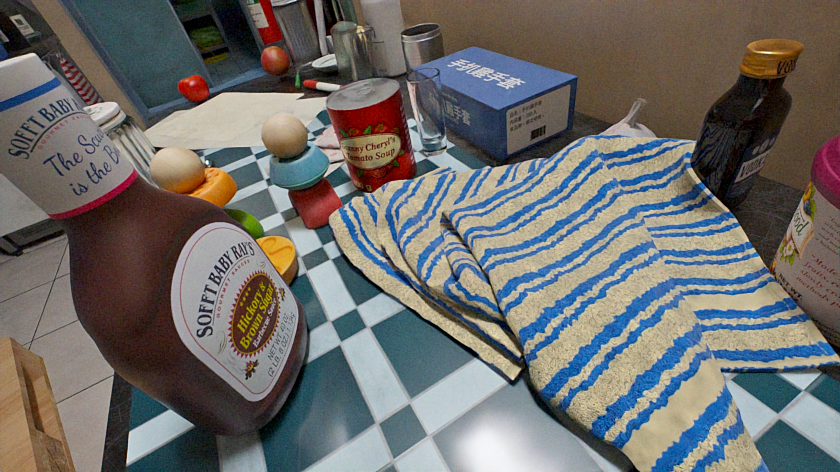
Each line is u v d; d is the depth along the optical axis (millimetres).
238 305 228
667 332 229
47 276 1828
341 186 491
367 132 408
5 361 1241
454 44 763
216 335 211
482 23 660
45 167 155
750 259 286
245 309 233
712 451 190
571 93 464
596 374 221
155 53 3546
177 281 193
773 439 207
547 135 484
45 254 1989
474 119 481
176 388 201
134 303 177
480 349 270
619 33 451
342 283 357
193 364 200
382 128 410
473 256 303
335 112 403
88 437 1134
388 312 321
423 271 303
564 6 501
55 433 1140
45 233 2042
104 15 3250
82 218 170
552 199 347
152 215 188
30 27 1917
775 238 309
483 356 268
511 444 228
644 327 231
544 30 548
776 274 264
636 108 380
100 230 175
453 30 744
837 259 214
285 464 244
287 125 374
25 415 1064
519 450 225
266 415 249
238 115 779
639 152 367
